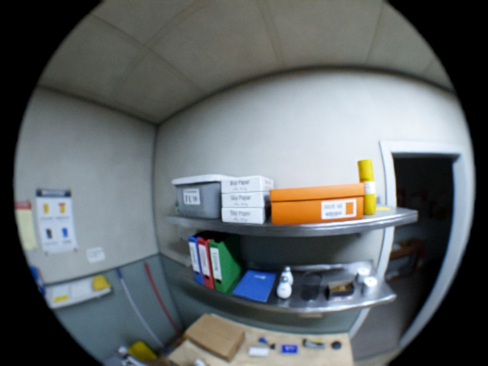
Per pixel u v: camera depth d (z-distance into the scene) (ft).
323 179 1.762
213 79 2.217
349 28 0.644
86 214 1.538
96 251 1.563
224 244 1.619
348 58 1.258
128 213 2.667
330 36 0.951
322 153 1.775
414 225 3.130
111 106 1.982
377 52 0.782
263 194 1.369
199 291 2.673
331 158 1.716
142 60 1.228
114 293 1.551
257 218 1.312
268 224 1.267
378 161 1.367
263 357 1.054
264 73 2.114
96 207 1.819
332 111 1.689
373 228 0.799
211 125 2.647
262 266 2.048
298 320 1.645
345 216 0.978
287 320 1.736
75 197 1.313
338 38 0.928
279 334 1.637
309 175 1.853
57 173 0.875
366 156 1.465
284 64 1.815
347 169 1.606
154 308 2.432
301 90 1.899
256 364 0.891
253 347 1.343
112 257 1.925
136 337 1.269
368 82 1.314
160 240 3.331
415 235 2.979
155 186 3.455
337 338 1.028
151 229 3.294
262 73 2.116
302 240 1.836
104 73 1.012
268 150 2.129
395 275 2.998
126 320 1.394
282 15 0.796
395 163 4.049
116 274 1.853
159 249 3.381
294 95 1.954
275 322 1.829
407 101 0.922
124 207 2.576
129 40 0.711
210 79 2.204
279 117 2.065
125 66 1.162
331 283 1.150
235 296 1.351
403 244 3.167
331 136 1.713
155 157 3.546
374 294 0.714
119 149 2.473
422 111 0.735
